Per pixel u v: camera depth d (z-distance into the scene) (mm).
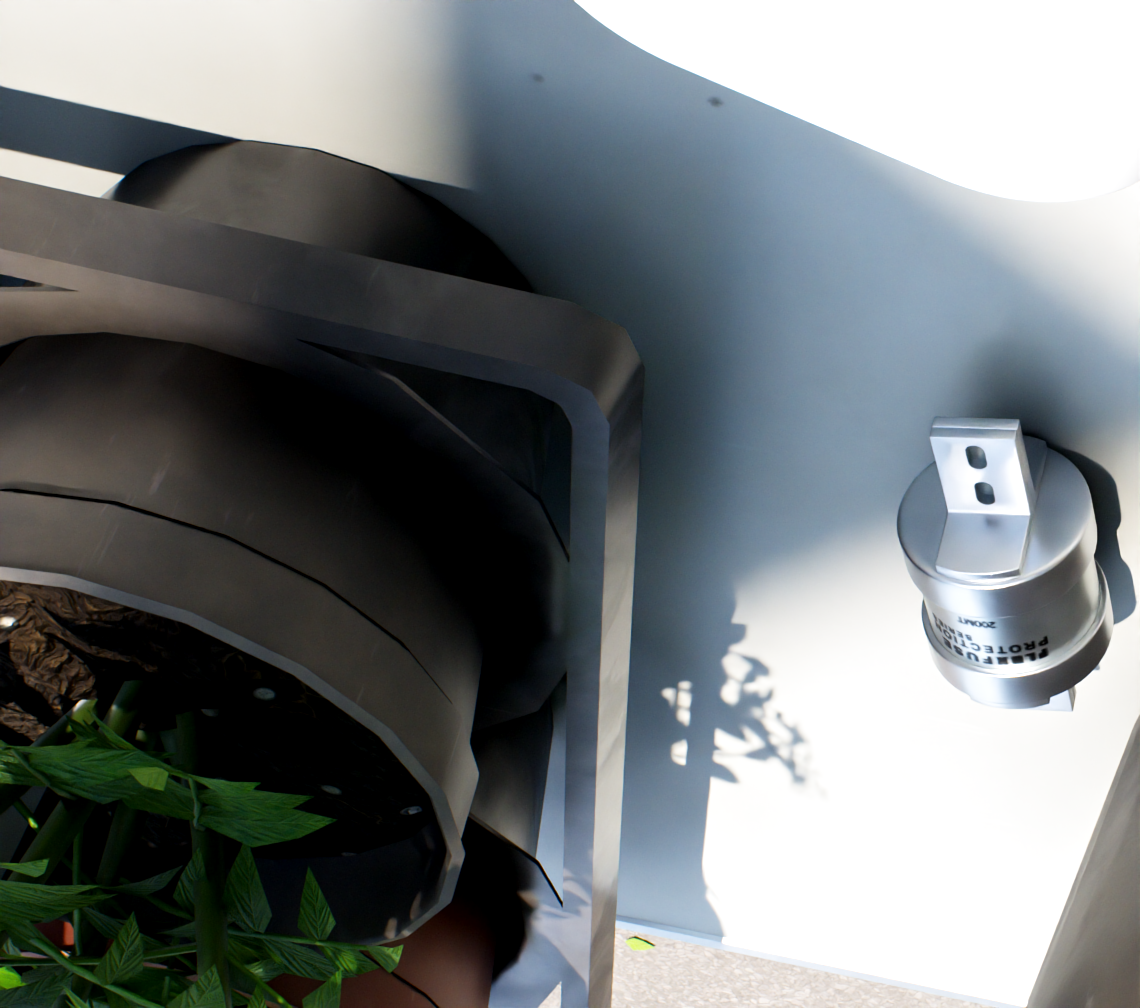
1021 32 197
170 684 347
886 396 399
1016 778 477
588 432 342
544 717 468
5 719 361
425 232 372
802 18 199
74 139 380
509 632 386
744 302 387
